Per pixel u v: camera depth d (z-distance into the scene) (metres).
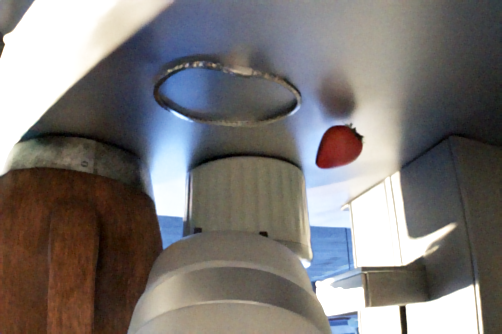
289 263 0.176
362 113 0.224
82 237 0.185
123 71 0.181
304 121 0.231
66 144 0.228
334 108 0.219
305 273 0.182
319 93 0.205
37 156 0.220
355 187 0.329
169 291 0.129
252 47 0.172
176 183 0.309
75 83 0.186
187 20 0.154
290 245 0.248
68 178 0.217
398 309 0.275
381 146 0.262
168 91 0.199
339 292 0.258
